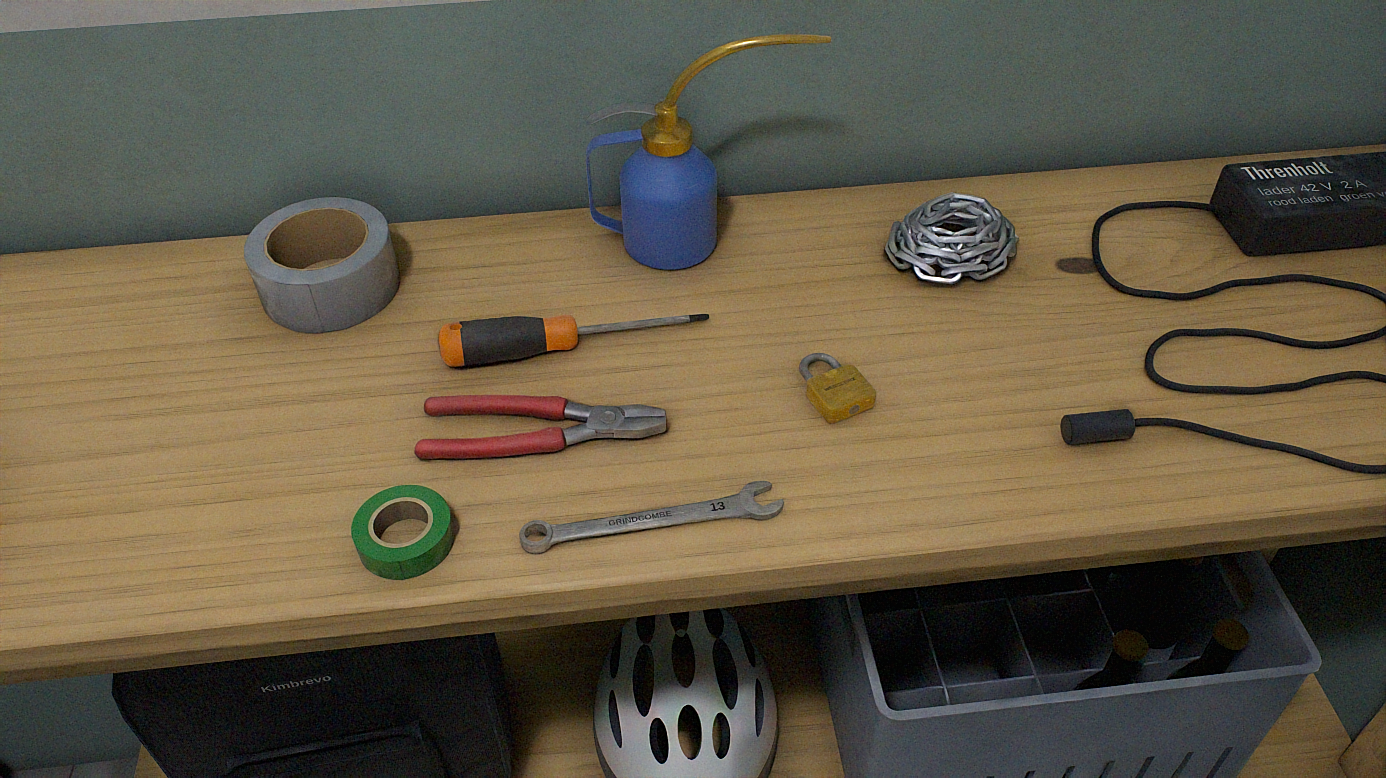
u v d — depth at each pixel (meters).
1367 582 1.282
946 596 1.360
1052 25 0.926
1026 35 0.930
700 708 1.117
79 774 1.539
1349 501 0.750
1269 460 0.776
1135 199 0.988
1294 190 0.918
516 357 0.844
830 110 0.958
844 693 1.159
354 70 0.882
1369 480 0.762
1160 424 0.787
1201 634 1.212
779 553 0.725
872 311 0.888
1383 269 0.917
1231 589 1.149
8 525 0.749
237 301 0.906
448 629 0.787
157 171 0.924
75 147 0.900
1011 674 1.242
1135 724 1.050
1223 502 0.750
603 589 0.715
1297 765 1.211
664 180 0.874
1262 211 0.901
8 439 0.803
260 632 0.704
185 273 0.931
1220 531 0.751
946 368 0.842
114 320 0.891
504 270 0.929
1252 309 0.885
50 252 0.953
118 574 0.720
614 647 1.222
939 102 0.966
